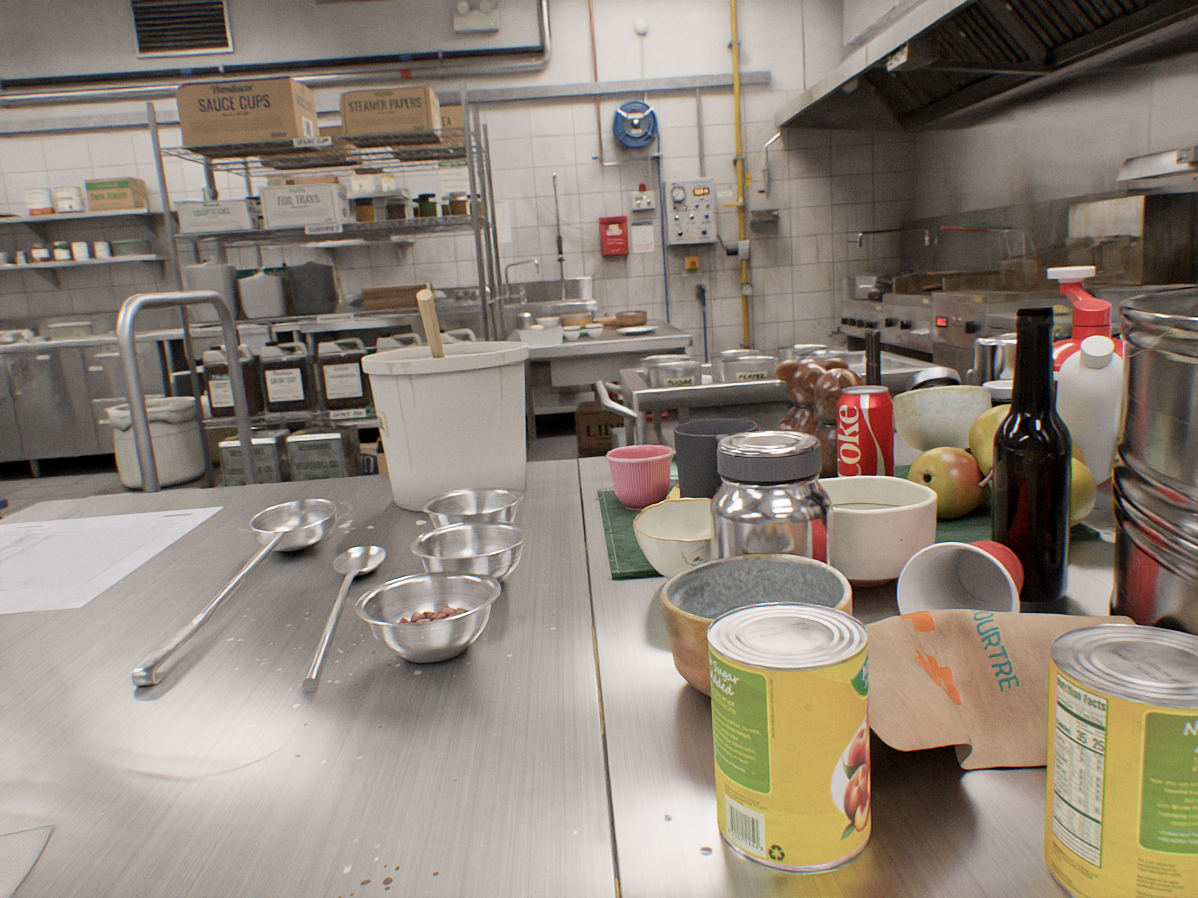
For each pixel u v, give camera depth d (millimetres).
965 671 523
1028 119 4720
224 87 3345
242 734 572
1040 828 425
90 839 472
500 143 6101
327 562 918
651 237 6270
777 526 638
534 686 609
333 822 471
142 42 5911
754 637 423
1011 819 433
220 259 3823
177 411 3578
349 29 5915
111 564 966
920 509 706
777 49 6071
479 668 643
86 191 5779
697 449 851
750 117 6148
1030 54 4369
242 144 3304
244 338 5597
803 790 400
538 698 592
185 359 5964
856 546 705
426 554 823
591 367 3545
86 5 5810
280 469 3597
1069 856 378
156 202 6067
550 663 643
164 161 6019
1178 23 3457
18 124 5883
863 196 6289
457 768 514
